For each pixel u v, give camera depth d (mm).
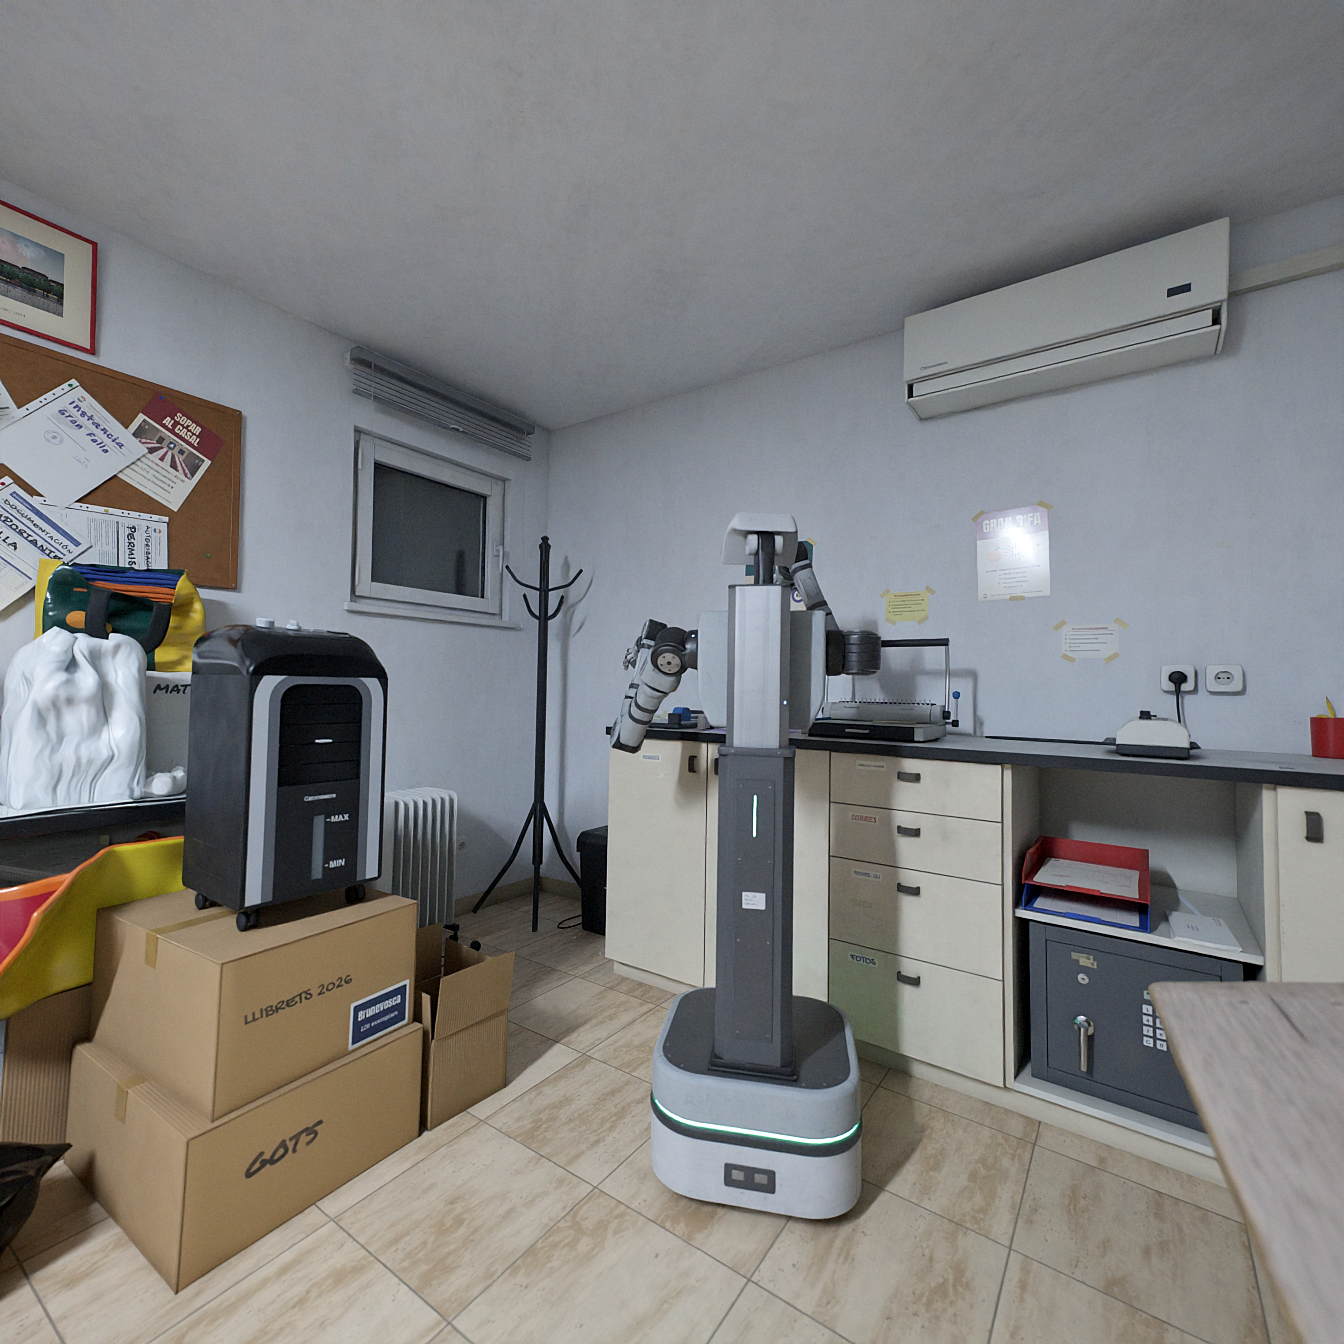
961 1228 1347
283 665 1419
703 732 2198
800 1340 1114
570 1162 1499
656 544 3093
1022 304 2074
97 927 1526
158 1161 1249
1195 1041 772
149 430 2106
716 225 1950
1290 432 1871
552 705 3443
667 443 3076
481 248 2074
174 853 1646
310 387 2518
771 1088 1339
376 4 1360
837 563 2590
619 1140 1571
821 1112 1317
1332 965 1367
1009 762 1679
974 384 2162
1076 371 2061
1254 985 877
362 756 1554
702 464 2962
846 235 1986
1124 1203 1431
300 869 1447
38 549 1896
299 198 1891
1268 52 1446
